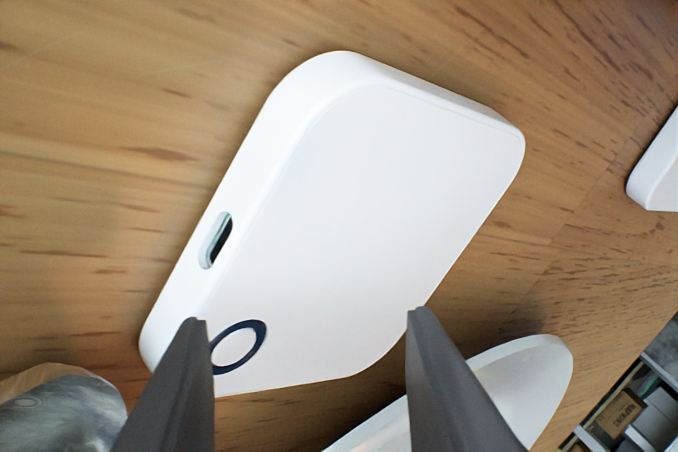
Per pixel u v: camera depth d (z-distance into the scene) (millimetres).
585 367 345
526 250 195
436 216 128
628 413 3859
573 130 166
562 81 148
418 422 88
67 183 87
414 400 91
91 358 110
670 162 198
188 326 90
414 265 135
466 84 127
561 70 145
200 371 86
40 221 88
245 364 120
